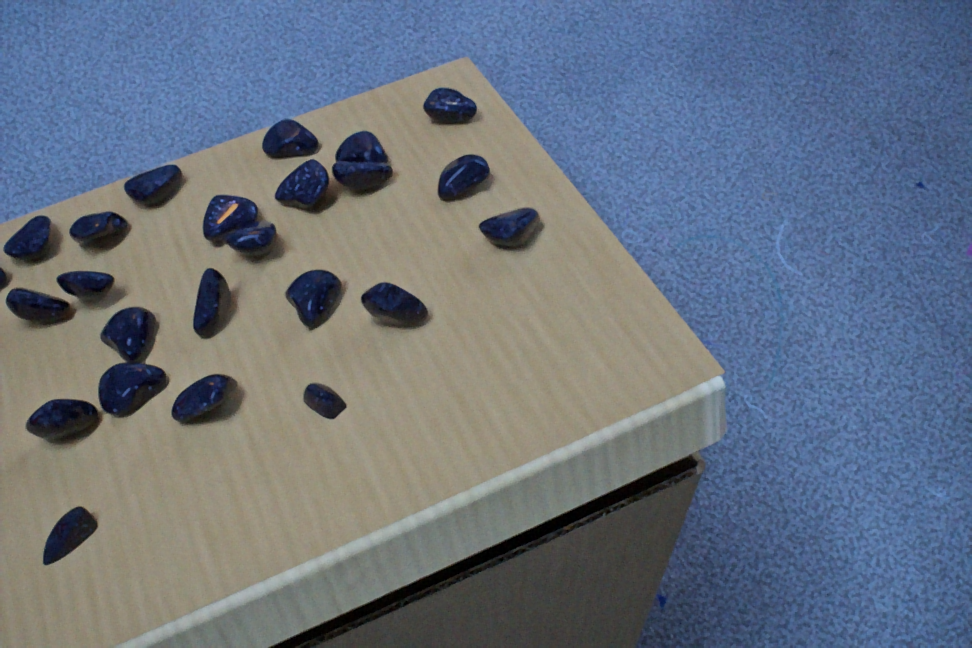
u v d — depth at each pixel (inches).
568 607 27.34
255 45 56.06
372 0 57.51
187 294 24.11
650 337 21.67
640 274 22.84
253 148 27.29
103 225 24.76
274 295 23.76
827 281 48.85
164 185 25.88
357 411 21.38
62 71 55.41
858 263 49.30
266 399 21.86
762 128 53.11
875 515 43.51
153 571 19.54
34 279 25.01
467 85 28.02
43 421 20.95
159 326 23.56
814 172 51.80
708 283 48.86
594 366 21.37
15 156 52.77
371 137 26.07
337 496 20.13
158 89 54.71
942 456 44.70
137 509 20.48
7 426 22.19
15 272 25.24
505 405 21.02
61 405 21.07
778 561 42.65
